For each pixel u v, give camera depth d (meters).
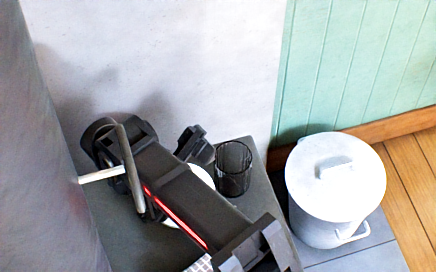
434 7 1.595
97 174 0.644
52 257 0.611
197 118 1.638
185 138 1.026
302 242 1.915
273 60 1.532
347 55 1.660
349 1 1.484
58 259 0.623
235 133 1.748
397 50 1.706
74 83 1.393
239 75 1.542
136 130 0.870
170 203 0.792
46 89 0.511
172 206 0.790
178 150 1.031
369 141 2.065
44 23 1.224
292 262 0.771
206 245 0.767
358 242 1.912
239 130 1.741
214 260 0.723
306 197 1.699
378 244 1.908
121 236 1.193
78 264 0.669
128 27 1.303
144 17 1.293
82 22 1.253
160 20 1.313
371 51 1.676
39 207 0.541
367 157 1.756
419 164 2.048
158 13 1.295
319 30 1.542
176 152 1.032
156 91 1.501
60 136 0.553
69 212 0.601
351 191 1.698
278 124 1.841
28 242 0.563
